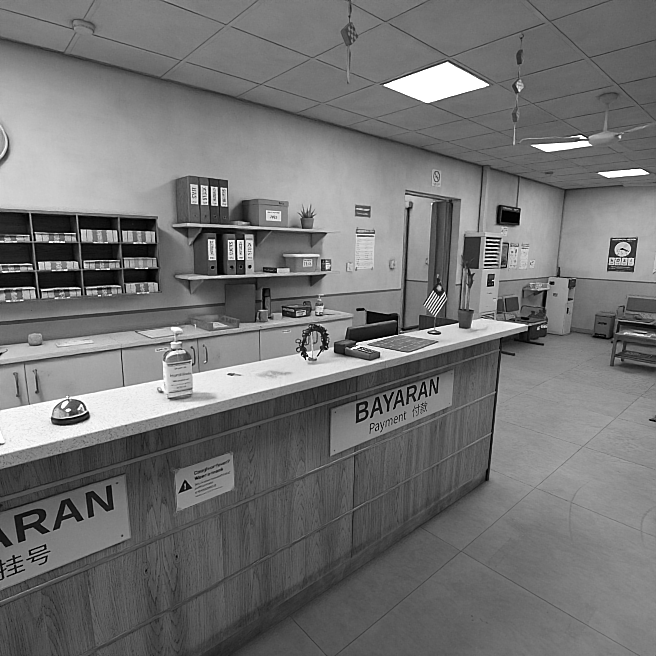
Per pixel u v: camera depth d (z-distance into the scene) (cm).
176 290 327.8
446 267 592.7
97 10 208.8
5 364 230.2
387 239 480.7
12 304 259.5
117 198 290.2
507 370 542.5
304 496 169.7
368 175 446.0
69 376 252.5
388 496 208.4
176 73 287.7
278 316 363.4
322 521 179.1
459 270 589.6
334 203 420.7
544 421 380.7
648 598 184.0
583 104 333.7
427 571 200.6
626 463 305.2
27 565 106.2
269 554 161.7
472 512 246.8
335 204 421.8
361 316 471.1
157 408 113.7
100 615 121.3
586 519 240.4
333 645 161.7
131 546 124.7
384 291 490.6
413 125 404.0
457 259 582.2
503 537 225.1
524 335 722.1
